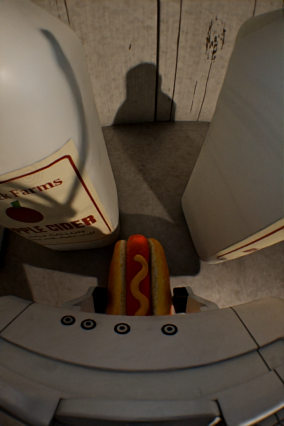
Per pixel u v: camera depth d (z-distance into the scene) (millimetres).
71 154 59
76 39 51
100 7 91
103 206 108
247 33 51
